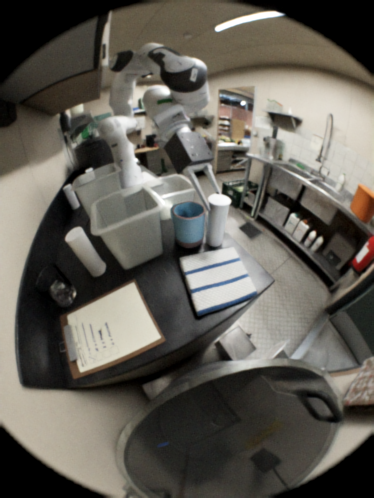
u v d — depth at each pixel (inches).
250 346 17.20
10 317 4.46
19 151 6.55
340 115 19.18
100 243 16.98
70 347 8.22
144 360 8.85
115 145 19.42
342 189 39.89
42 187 14.51
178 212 15.16
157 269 14.36
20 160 7.34
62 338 8.89
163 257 15.35
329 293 47.19
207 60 34.06
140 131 94.36
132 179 25.86
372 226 26.25
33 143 9.62
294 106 36.24
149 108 9.38
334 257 46.84
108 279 13.52
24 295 6.77
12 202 7.05
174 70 5.04
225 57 28.12
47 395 3.55
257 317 45.03
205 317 11.22
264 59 20.66
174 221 13.97
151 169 117.57
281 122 49.28
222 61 33.45
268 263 60.09
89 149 24.78
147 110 9.71
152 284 13.26
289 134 50.31
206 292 11.97
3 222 5.66
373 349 15.39
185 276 13.28
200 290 12.11
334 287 44.45
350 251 38.07
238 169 139.26
